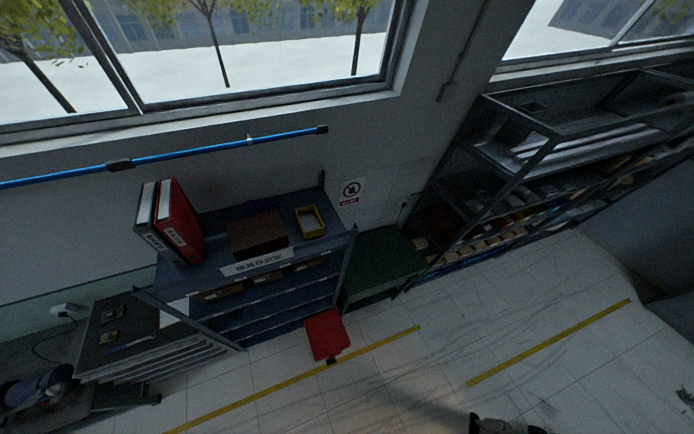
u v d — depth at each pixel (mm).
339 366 2084
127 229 1133
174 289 934
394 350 2171
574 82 1386
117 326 1375
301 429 1807
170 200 855
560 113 1633
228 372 2050
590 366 2095
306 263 1303
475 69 1103
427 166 1601
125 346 1286
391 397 1941
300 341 2217
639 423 1841
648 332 2287
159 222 798
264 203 1198
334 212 1217
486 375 2045
